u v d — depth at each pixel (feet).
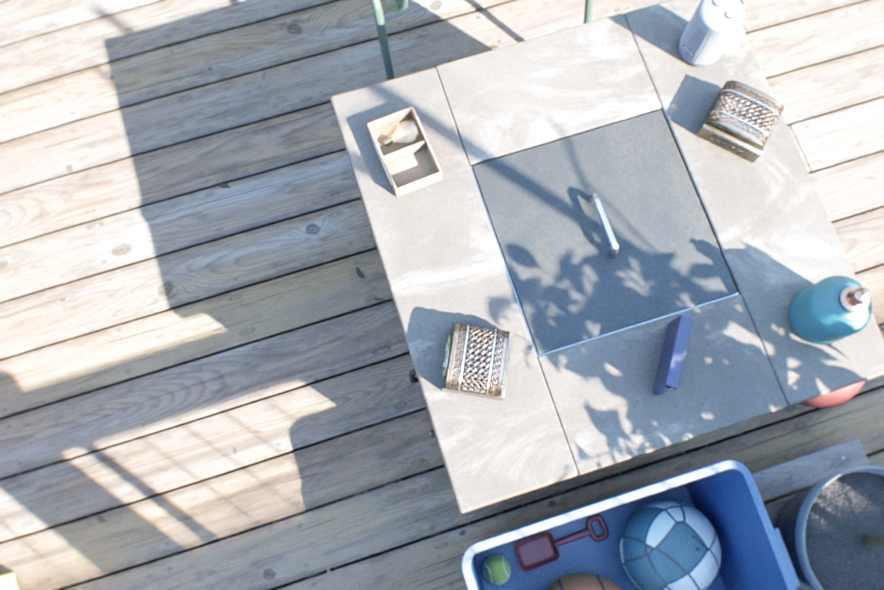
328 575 6.427
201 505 6.548
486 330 4.629
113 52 7.536
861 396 6.822
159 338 6.881
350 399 6.769
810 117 7.477
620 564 6.433
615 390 4.741
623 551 6.061
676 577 5.782
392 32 7.625
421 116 5.159
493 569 6.212
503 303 4.862
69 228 7.113
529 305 4.864
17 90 7.433
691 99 5.207
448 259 4.927
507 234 4.974
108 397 6.754
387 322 6.935
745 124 5.161
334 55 7.554
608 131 5.150
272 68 7.514
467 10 7.685
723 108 5.187
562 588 5.860
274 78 7.489
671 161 5.104
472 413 4.698
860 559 5.492
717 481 5.952
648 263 4.938
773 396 4.743
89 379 6.789
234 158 7.291
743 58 5.283
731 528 5.955
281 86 7.471
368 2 7.695
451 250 4.941
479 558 6.431
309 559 6.456
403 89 5.204
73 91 7.435
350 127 5.135
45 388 6.766
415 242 4.951
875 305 7.019
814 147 7.378
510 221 4.995
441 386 4.734
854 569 5.470
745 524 5.696
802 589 6.131
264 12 7.654
